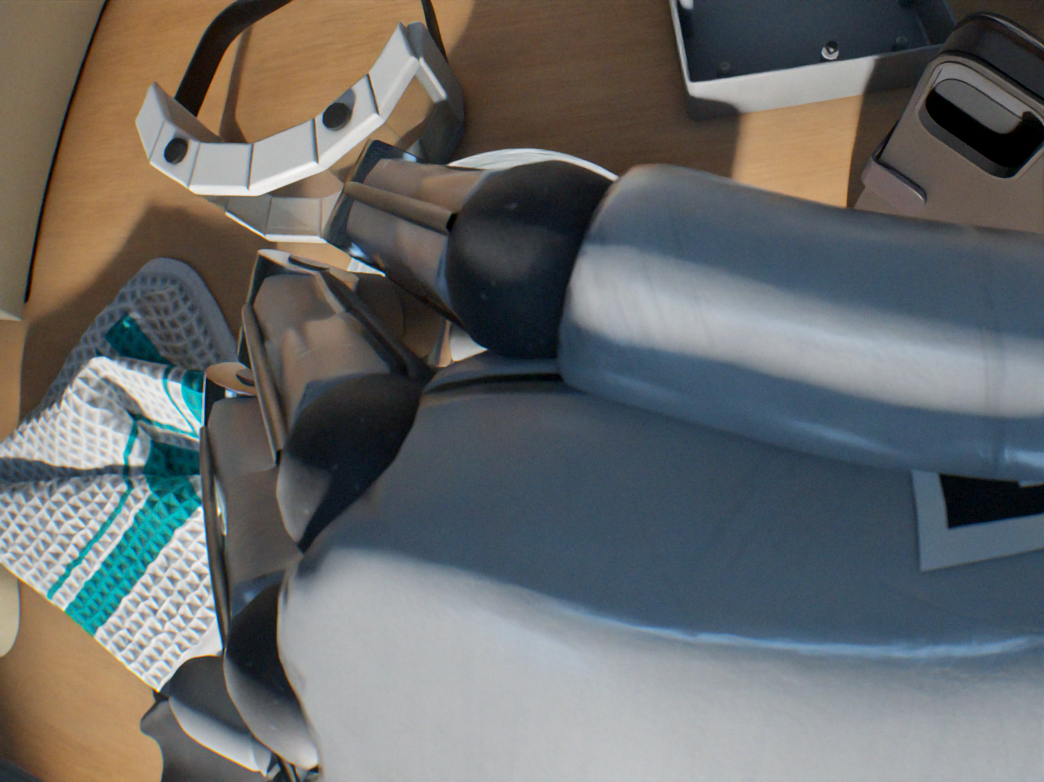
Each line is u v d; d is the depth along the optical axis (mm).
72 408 170
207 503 53
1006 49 147
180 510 171
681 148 297
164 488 174
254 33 327
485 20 334
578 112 306
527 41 327
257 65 315
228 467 57
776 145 299
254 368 54
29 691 98
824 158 296
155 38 323
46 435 164
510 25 333
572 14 337
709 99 289
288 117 298
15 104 241
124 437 180
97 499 161
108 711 113
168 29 327
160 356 203
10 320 215
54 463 162
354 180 77
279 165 215
